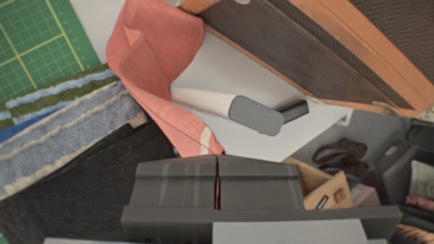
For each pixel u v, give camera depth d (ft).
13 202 0.862
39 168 0.890
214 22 1.063
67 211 0.889
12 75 0.951
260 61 1.236
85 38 1.024
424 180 4.762
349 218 0.275
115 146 0.921
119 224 0.955
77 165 0.885
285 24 0.815
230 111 0.641
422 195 4.801
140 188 0.316
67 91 0.979
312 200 3.888
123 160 0.936
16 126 0.921
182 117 0.699
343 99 1.188
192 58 1.180
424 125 3.925
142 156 0.956
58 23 0.984
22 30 0.944
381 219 0.277
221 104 0.686
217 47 1.219
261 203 0.304
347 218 0.275
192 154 0.755
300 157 5.429
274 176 0.327
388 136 6.260
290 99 1.379
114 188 0.936
